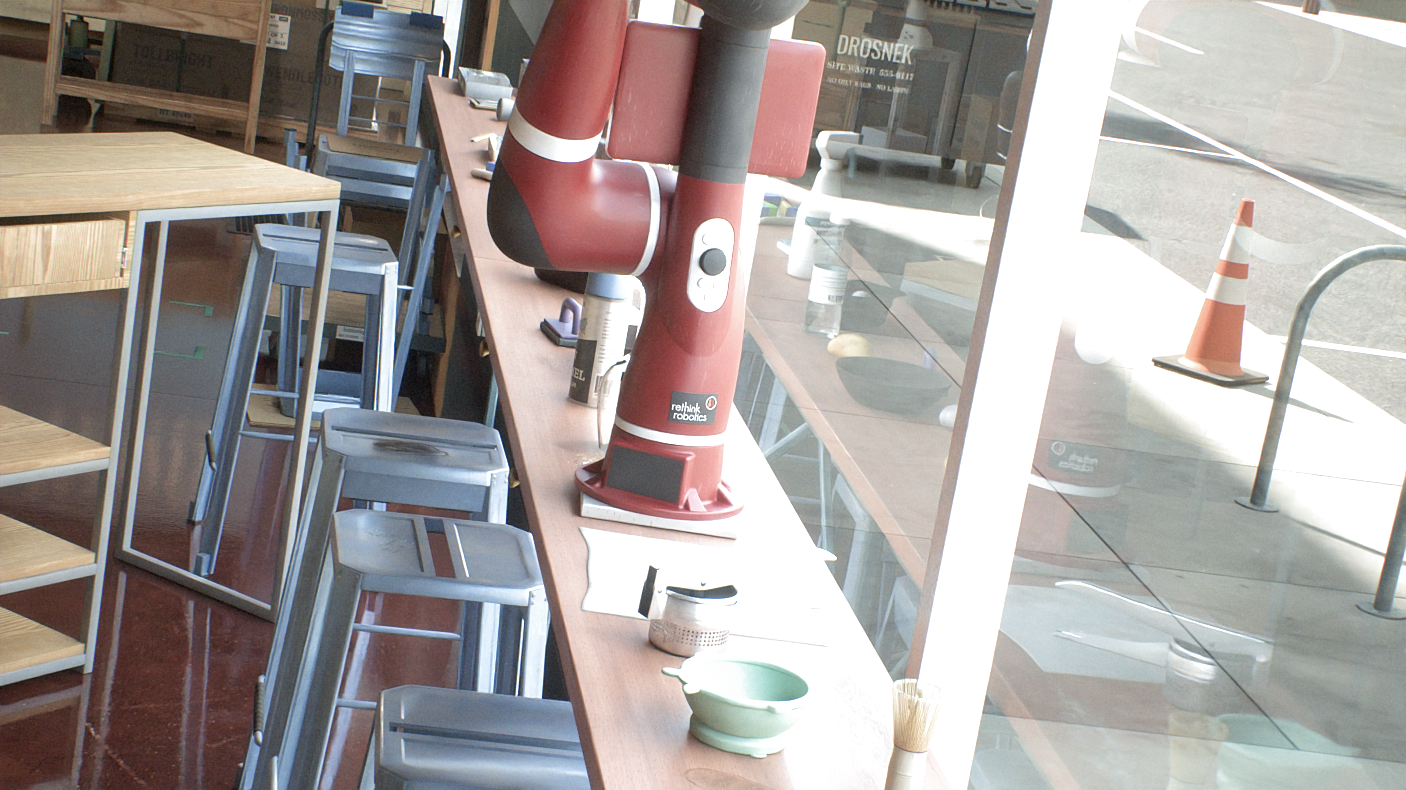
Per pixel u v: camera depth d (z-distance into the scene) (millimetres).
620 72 2959
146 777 4740
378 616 5786
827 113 13928
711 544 2996
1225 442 9011
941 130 14039
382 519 3937
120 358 5018
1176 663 6440
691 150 2981
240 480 6620
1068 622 6620
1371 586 7470
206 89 11758
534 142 2915
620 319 3511
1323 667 6621
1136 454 8602
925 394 8957
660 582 2576
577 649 2566
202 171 5263
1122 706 6046
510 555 3867
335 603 3697
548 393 3573
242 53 11736
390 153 7935
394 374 7265
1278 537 7840
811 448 7940
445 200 11084
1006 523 2626
